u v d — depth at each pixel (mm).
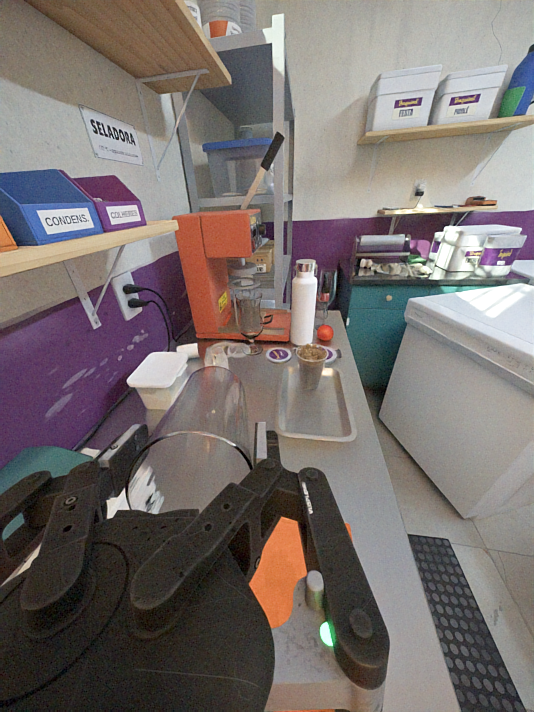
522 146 1427
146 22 462
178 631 57
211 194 1239
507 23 1215
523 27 1214
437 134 1371
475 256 1385
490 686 752
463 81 1186
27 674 52
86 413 558
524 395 785
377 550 344
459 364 982
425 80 1197
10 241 234
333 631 57
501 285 1326
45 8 419
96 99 548
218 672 51
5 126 387
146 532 82
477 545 1045
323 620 64
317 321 971
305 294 703
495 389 866
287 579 322
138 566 71
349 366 710
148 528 83
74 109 498
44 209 263
